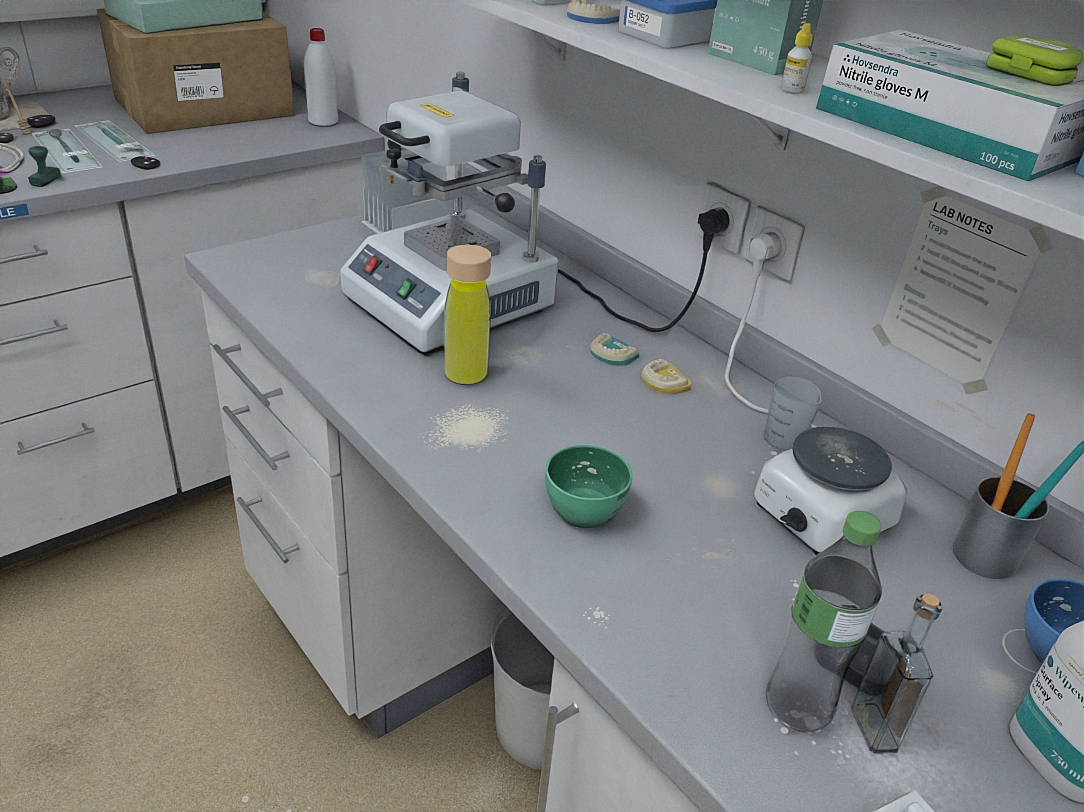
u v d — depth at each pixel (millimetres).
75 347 1965
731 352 1405
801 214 1297
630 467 1118
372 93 2136
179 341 2105
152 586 2191
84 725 1882
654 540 1110
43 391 1970
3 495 2031
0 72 2158
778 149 1294
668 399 1358
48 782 1779
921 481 1238
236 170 1968
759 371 1426
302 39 2327
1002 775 880
